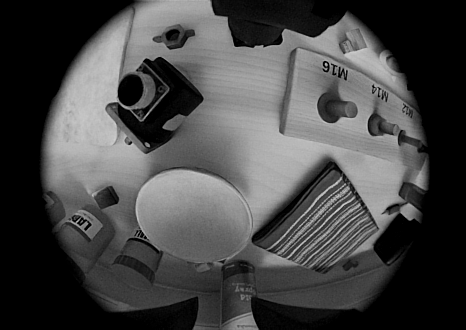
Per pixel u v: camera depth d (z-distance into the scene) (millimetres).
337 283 333
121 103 84
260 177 208
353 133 163
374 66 149
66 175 200
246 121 182
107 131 170
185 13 130
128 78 83
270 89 169
